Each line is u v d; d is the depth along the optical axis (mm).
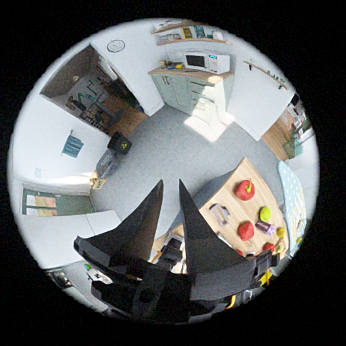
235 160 1064
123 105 2275
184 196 63
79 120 806
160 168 1411
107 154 1632
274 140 763
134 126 1808
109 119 2316
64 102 1038
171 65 714
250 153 981
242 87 479
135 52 402
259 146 920
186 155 1321
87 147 1240
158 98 1460
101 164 1757
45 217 280
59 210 859
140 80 932
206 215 318
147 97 1309
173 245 269
